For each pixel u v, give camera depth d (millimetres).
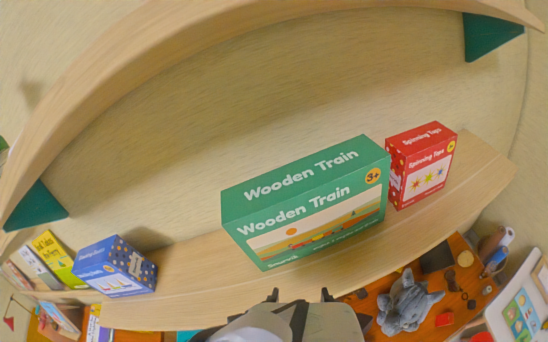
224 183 377
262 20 135
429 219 289
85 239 399
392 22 240
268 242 282
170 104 272
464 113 380
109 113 251
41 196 261
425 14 226
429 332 370
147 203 370
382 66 289
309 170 268
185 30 63
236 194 279
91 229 382
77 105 64
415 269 553
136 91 246
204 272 366
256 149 347
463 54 276
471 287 392
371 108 336
